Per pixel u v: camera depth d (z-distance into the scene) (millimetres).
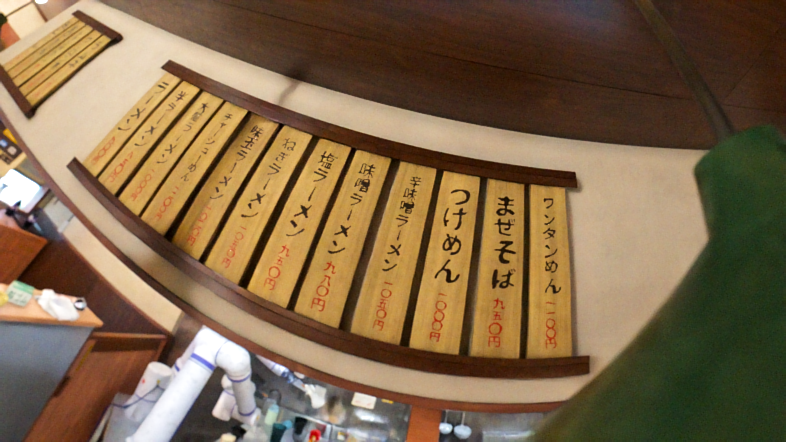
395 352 249
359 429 685
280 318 240
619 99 572
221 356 510
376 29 526
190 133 425
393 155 530
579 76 543
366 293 317
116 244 200
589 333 310
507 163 589
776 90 522
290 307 271
